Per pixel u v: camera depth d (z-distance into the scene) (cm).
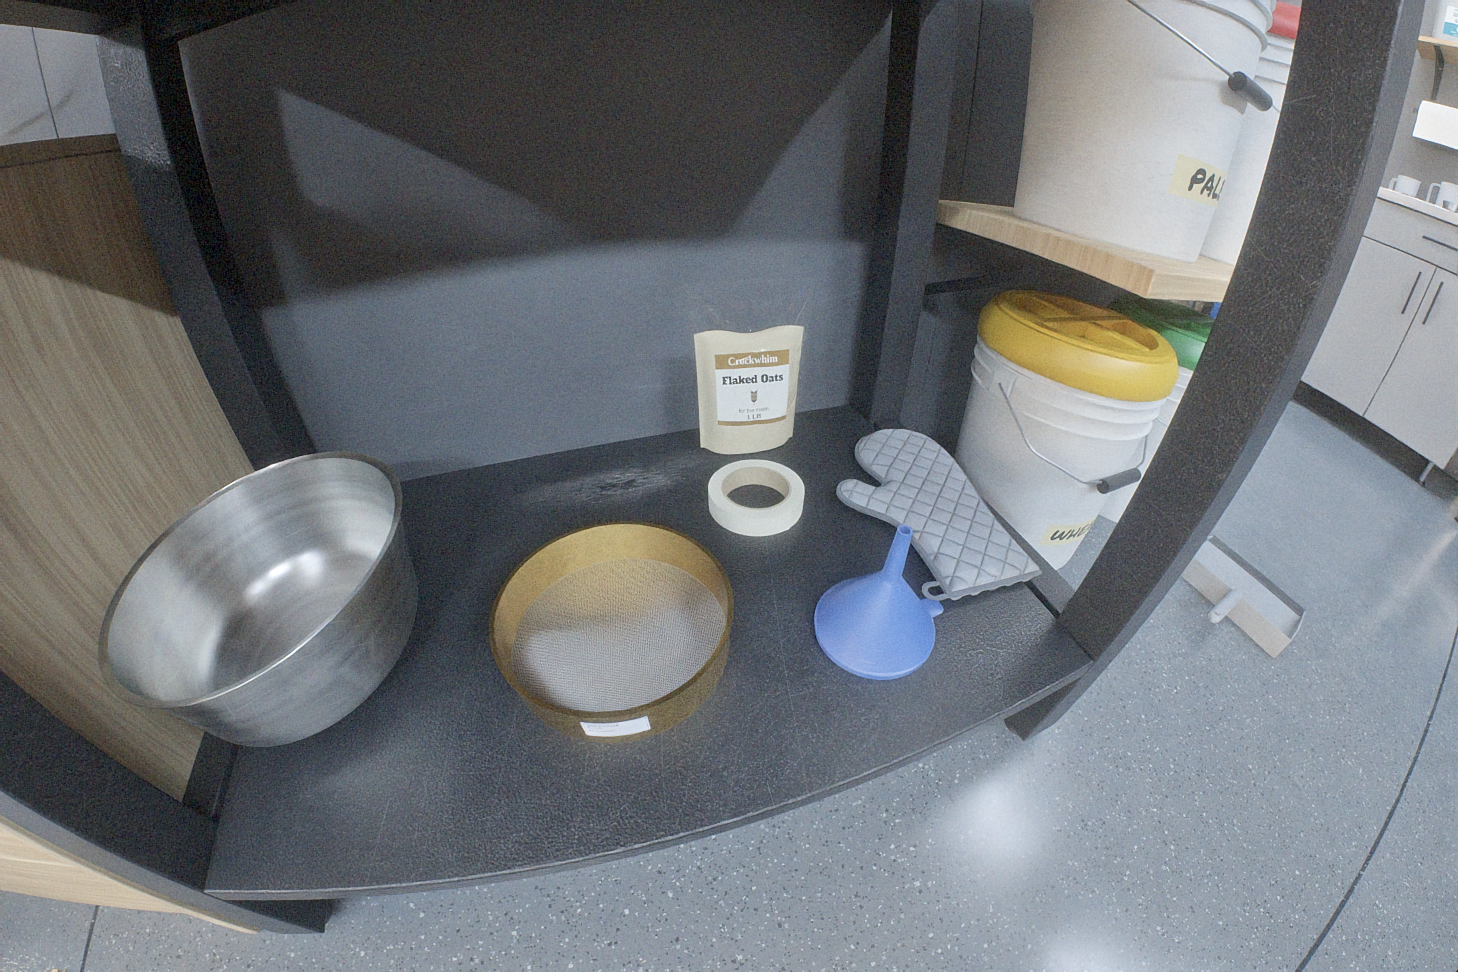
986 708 37.2
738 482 61.5
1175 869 36.5
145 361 34.9
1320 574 68.2
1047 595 46.7
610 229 57.6
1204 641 60.5
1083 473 60.9
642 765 34.4
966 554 48.2
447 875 26.4
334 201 44.5
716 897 40.8
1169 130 36.0
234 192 39.1
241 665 36.7
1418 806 29.8
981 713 36.9
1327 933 24.4
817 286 70.5
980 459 71.6
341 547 47.9
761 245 64.5
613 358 67.8
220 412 47.6
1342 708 45.6
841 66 52.4
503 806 31.0
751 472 61.2
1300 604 63.1
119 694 20.2
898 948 35.9
